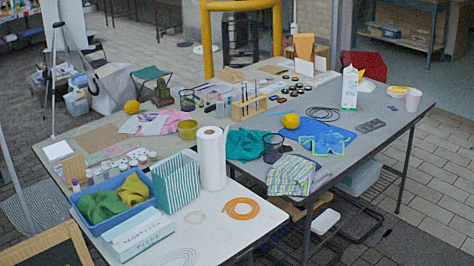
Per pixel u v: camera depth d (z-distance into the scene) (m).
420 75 4.446
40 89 3.918
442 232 2.223
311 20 4.318
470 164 2.826
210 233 1.344
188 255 1.255
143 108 2.220
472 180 2.648
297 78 2.510
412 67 4.679
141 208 1.403
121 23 7.131
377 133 1.810
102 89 3.638
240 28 5.324
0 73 5.147
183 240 1.316
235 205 1.462
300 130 1.854
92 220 1.329
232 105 2.016
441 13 4.671
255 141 1.757
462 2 4.629
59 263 1.134
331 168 1.582
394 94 2.132
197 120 2.070
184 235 1.337
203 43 3.210
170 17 6.403
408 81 4.287
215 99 2.287
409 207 2.455
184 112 2.106
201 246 1.290
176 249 1.273
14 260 1.034
